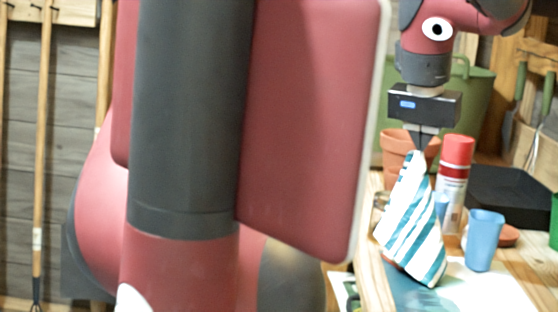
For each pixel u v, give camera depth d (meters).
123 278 0.453
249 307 0.478
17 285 2.542
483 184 1.791
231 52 0.409
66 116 2.380
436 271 1.113
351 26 0.372
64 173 2.430
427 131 1.091
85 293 2.381
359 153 0.381
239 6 0.405
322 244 0.403
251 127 0.431
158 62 0.407
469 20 0.950
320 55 0.387
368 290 1.082
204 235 0.432
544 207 1.605
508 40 2.117
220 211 0.436
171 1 0.396
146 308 0.439
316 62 0.389
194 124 0.412
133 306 0.445
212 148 0.419
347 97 0.378
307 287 0.501
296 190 0.410
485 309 1.050
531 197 1.689
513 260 1.275
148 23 0.408
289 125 0.408
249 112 0.431
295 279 0.499
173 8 0.396
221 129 0.419
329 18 0.381
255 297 0.482
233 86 0.417
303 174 0.405
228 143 0.426
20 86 2.358
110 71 2.252
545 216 1.449
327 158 0.391
